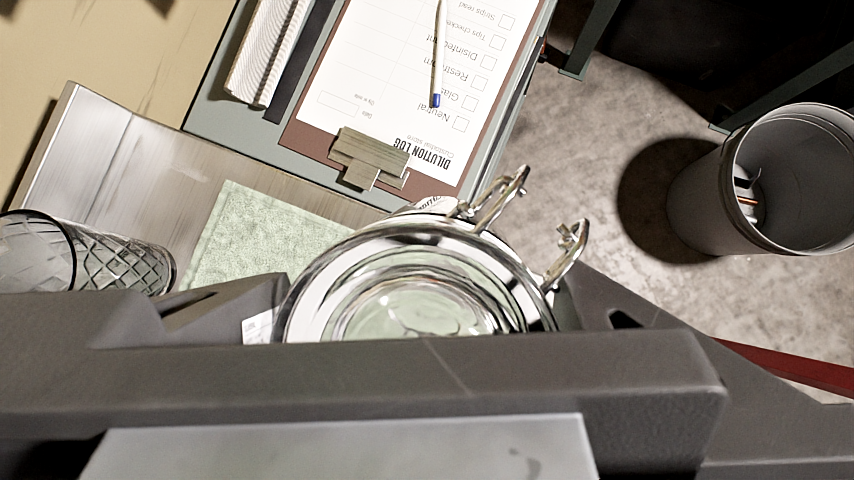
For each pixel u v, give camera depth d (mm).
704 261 1292
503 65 597
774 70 1322
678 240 1300
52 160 406
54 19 420
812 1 1008
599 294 87
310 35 612
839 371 596
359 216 452
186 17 566
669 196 1286
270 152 606
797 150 1111
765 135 1113
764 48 1046
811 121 1008
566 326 92
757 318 1274
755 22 978
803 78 988
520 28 600
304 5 593
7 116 413
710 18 1021
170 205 462
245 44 569
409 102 599
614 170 1322
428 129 595
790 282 1277
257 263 449
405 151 586
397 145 596
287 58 615
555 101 1345
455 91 597
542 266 1312
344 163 595
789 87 1034
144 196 464
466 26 603
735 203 957
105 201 465
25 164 446
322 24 613
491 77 597
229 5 629
